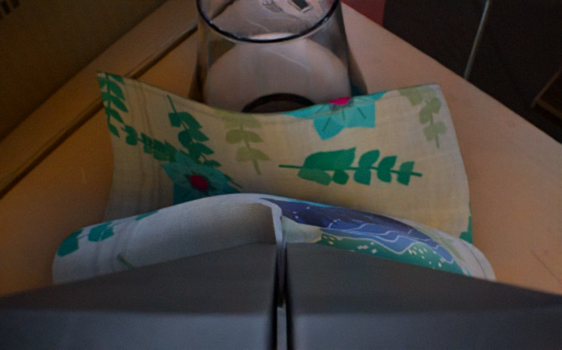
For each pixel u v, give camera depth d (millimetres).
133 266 147
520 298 54
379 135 244
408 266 84
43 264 273
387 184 257
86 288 59
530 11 612
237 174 250
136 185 283
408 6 736
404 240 165
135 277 69
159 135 261
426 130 251
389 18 778
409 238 171
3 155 296
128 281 66
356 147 243
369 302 53
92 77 317
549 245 282
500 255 280
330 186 254
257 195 151
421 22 742
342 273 76
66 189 289
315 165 243
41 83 298
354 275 74
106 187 290
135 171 281
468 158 301
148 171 280
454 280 68
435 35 743
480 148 303
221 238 139
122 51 324
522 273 277
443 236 222
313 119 229
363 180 252
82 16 292
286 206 151
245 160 242
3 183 291
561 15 588
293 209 154
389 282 67
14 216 283
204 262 89
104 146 299
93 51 315
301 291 60
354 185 254
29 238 278
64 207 285
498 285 63
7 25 256
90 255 152
